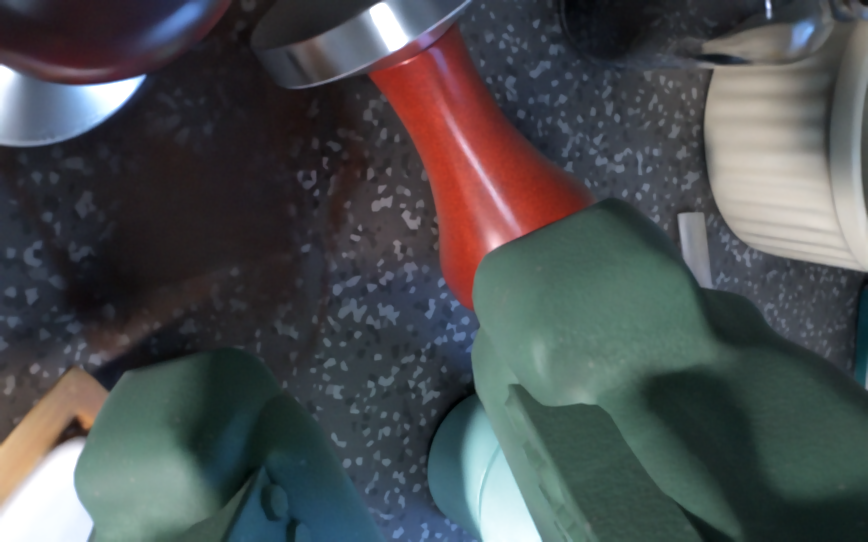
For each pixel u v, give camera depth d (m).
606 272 0.059
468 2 0.157
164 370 0.068
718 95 0.275
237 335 0.203
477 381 0.068
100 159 0.175
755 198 0.274
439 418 0.243
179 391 0.065
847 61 0.235
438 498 0.240
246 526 0.063
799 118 0.250
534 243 0.063
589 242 0.061
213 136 0.188
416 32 0.153
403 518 0.243
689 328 0.059
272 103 0.195
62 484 0.138
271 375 0.071
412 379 0.235
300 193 0.205
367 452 0.231
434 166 0.193
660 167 0.274
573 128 0.250
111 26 0.094
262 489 0.066
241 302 0.201
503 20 0.228
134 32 0.096
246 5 0.186
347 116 0.207
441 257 0.215
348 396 0.224
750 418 0.053
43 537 0.147
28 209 0.168
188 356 0.069
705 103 0.280
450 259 0.209
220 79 0.187
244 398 0.067
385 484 0.237
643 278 0.058
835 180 0.243
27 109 0.153
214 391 0.066
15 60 0.092
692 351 0.059
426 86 0.178
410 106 0.182
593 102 0.252
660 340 0.059
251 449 0.067
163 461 0.062
